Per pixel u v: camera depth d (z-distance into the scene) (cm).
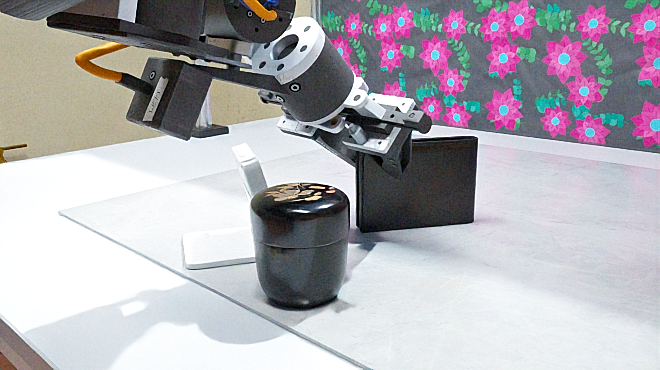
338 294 38.7
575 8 82.7
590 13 81.4
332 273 36.3
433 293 38.7
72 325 35.9
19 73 166.6
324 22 116.5
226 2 33.4
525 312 36.0
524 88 90.4
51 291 40.5
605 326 34.2
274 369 31.0
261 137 94.4
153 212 56.3
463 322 34.9
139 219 54.4
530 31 87.9
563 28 84.4
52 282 41.9
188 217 54.7
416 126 38.1
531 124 90.8
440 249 46.1
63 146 179.6
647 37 77.1
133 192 64.3
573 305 36.8
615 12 79.2
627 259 43.7
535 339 32.9
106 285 41.3
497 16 91.0
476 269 42.3
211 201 59.6
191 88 32.8
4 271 44.0
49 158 81.6
